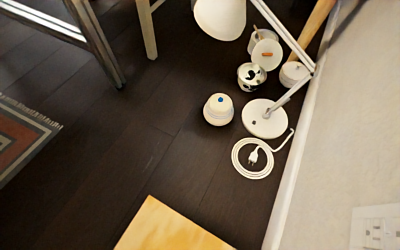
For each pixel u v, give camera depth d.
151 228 0.402
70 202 0.576
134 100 0.760
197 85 0.800
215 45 0.922
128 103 0.753
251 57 0.820
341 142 0.388
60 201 0.577
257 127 0.683
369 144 0.307
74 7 0.484
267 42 0.801
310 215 0.381
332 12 0.994
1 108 0.731
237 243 0.527
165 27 0.987
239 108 0.745
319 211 0.358
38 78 0.813
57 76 0.819
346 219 0.285
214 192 0.593
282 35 0.430
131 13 1.045
